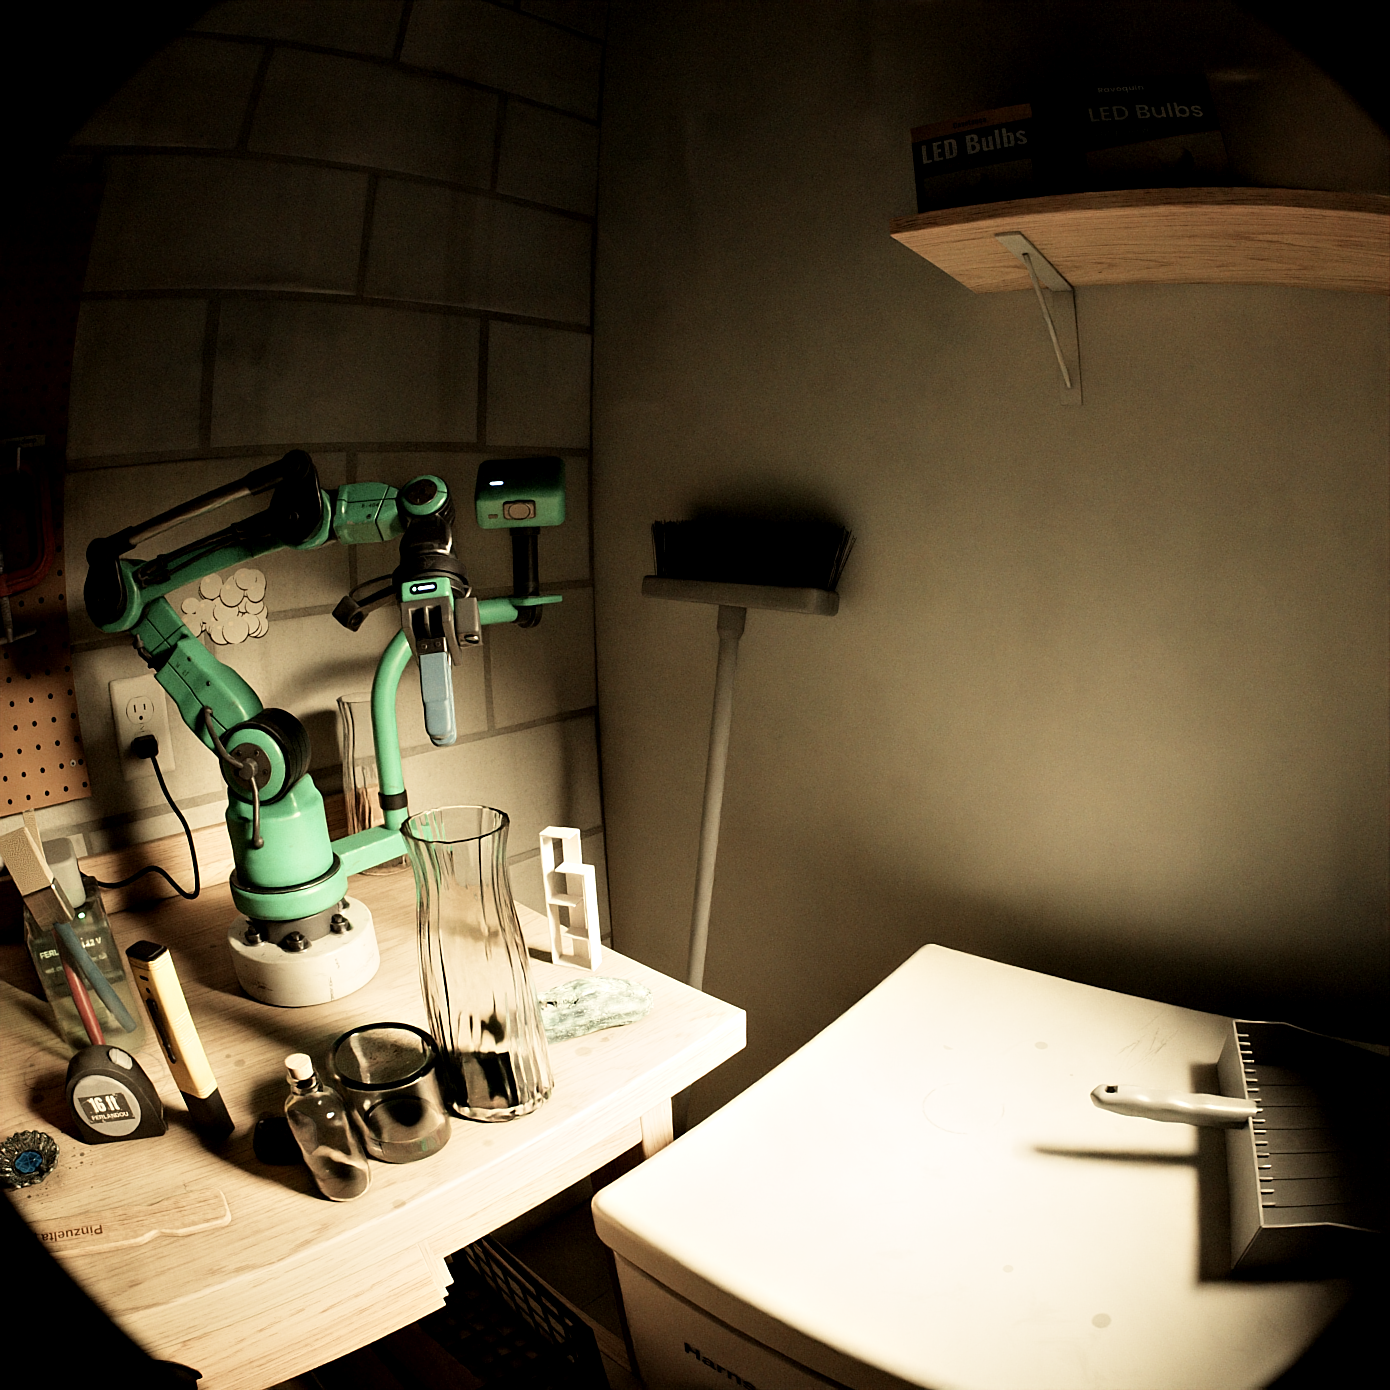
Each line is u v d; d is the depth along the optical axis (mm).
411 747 993
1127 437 675
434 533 545
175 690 536
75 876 533
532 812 1163
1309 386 538
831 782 979
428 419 940
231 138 612
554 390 1088
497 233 953
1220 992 682
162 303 623
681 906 1196
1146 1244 351
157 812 720
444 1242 440
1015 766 817
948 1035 625
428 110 809
